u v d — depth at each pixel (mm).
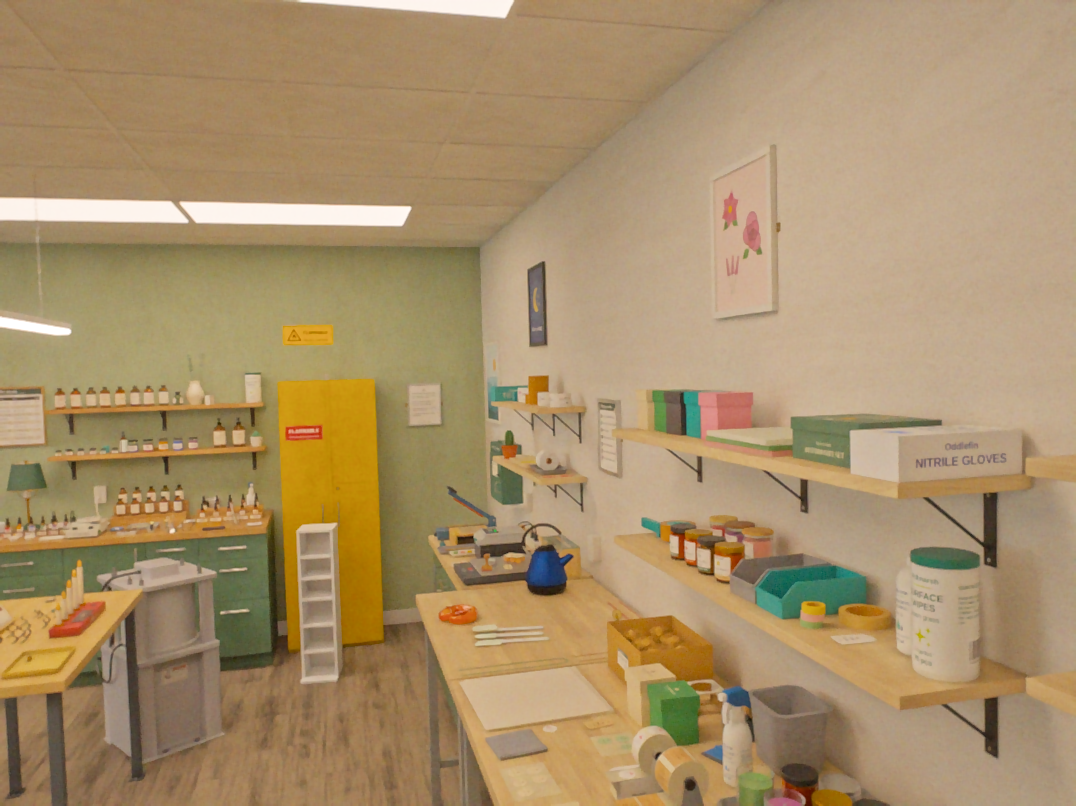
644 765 1759
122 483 5574
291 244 5781
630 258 3127
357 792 3631
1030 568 1381
